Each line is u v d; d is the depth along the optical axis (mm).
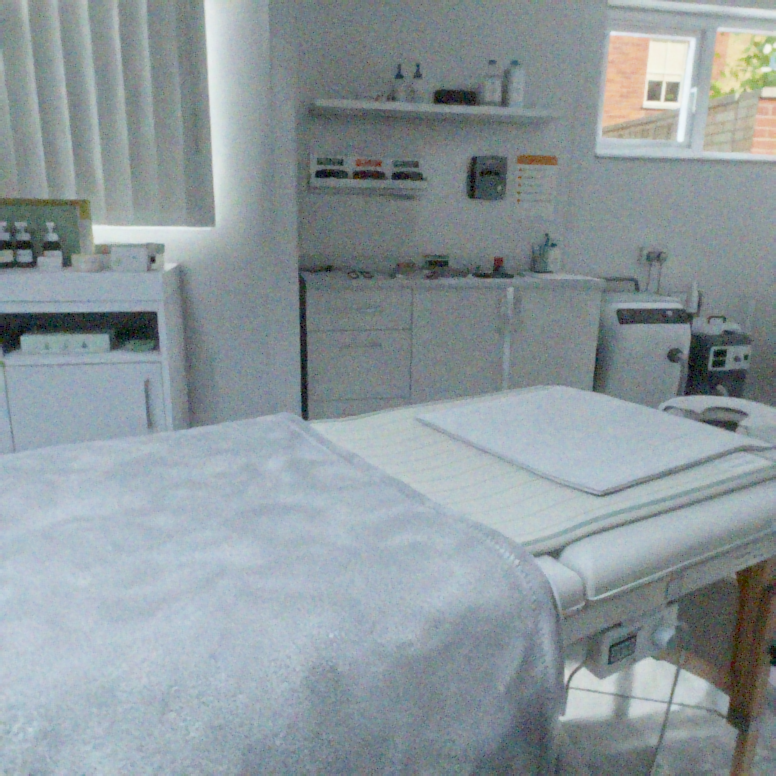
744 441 1176
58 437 1849
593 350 2972
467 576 712
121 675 544
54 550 736
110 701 528
